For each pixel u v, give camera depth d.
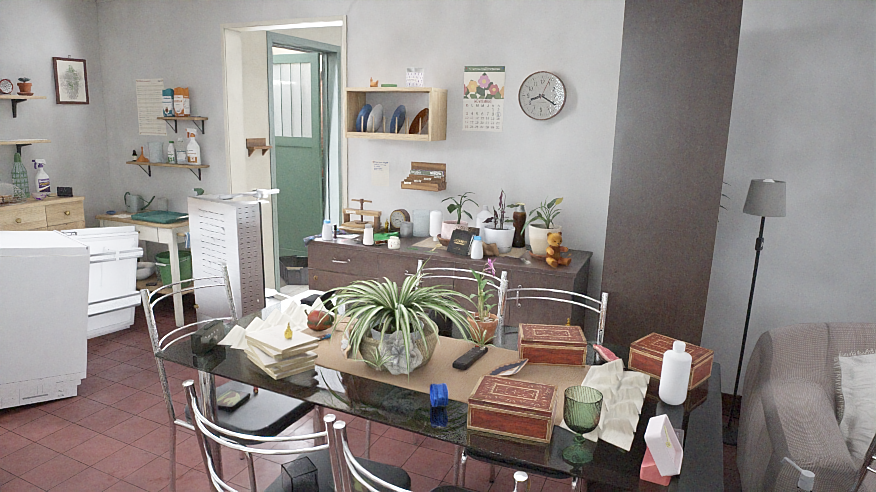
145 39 4.118
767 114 2.668
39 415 2.748
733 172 2.779
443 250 3.030
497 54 3.126
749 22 2.619
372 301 1.703
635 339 2.090
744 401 2.192
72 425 2.677
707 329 2.975
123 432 2.643
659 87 1.889
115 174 4.526
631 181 1.986
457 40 3.198
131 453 2.480
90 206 4.428
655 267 2.011
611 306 2.102
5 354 2.671
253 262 3.418
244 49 4.036
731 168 2.779
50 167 4.089
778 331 2.134
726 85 1.808
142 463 2.413
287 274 5.027
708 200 1.899
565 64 2.994
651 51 1.876
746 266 2.839
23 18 3.766
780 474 1.538
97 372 3.247
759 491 1.723
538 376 1.678
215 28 3.845
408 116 3.410
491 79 3.165
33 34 3.846
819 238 2.682
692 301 1.984
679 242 1.963
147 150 4.327
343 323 2.066
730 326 2.926
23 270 2.680
